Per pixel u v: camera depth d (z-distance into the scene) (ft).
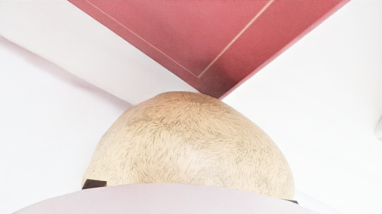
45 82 0.499
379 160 0.562
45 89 0.497
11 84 0.491
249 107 0.542
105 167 0.391
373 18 0.610
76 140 0.492
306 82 0.565
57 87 0.500
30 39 0.507
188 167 0.376
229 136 0.395
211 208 0.212
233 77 0.457
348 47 0.590
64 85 0.502
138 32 0.491
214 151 0.384
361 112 0.572
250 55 0.407
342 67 0.581
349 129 0.563
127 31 0.503
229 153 0.387
